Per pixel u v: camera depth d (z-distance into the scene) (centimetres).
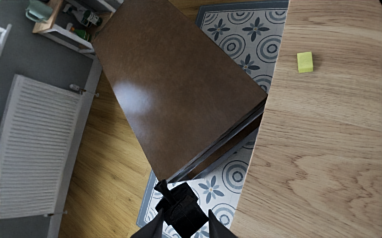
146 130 99.1
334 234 31.5
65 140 178.1
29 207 159.7
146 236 17.1
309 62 38.5
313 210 34.2
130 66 114.4
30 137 151.0
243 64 125.5
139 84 107.7
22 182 151.1
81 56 184.8
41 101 153.5
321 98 36.8
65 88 179.3
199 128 83.9
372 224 28.3
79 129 198.9
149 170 149.3
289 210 36.3
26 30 140.6
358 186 31.0
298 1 42.0
